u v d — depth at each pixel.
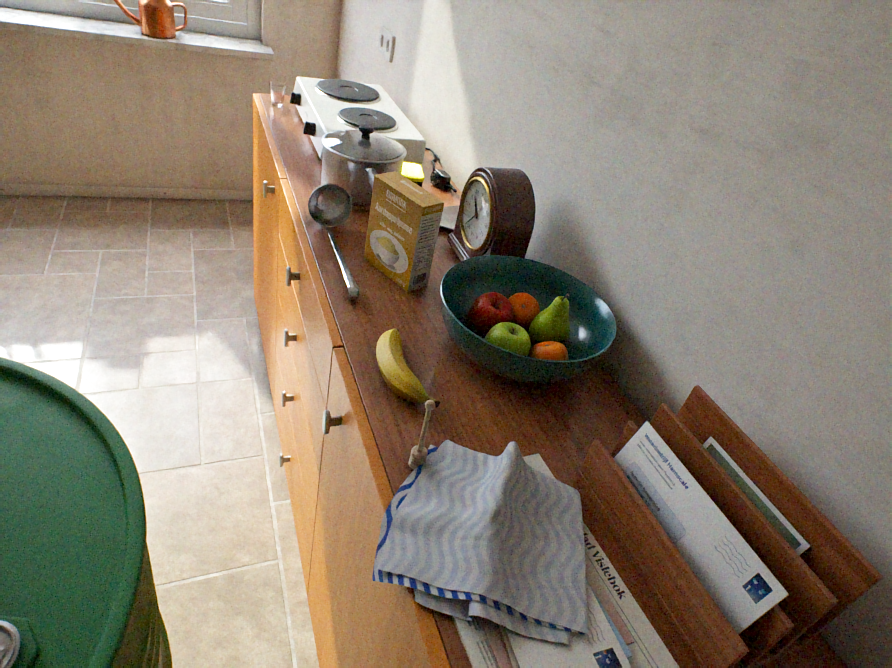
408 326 0.952
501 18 1.238
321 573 1.097
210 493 1.531
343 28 2.473
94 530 0.500
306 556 1.272
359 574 0.798
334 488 0.929
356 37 2.295
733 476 0.672
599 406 0.883
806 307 0.652
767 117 0.682
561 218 1.077
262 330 1.925
